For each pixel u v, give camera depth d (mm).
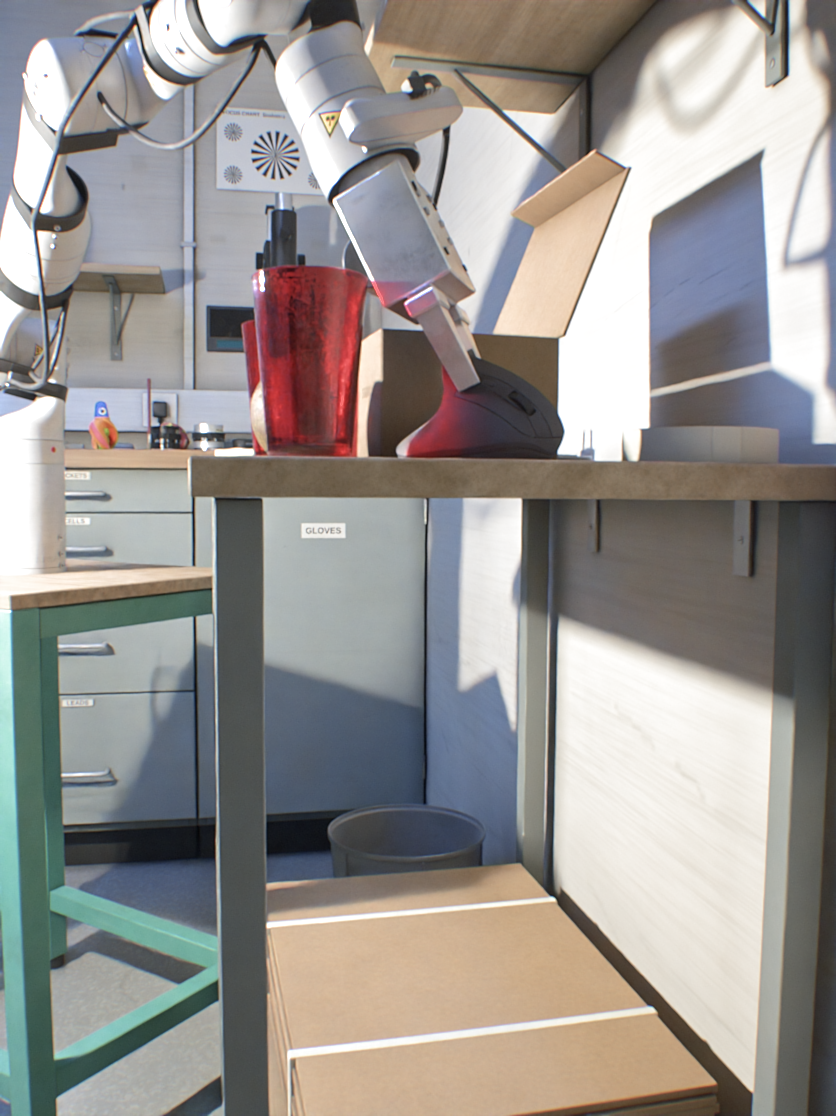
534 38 1065
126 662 1954
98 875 1978
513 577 1487
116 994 1503
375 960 996
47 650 1545
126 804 1972
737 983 850
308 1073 796
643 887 1041
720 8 861
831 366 717
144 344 2490
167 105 2461
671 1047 835
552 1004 909
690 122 921
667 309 977
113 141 961
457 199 1798
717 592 886
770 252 793
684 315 942
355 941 1039
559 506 1288
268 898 1149
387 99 635
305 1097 763
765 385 804
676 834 966
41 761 1037
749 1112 828
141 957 1627
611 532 1121
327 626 2032
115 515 1930
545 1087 778
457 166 1795
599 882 1161
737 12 833
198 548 1968
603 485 637
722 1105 873
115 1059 1139
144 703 1966
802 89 743
